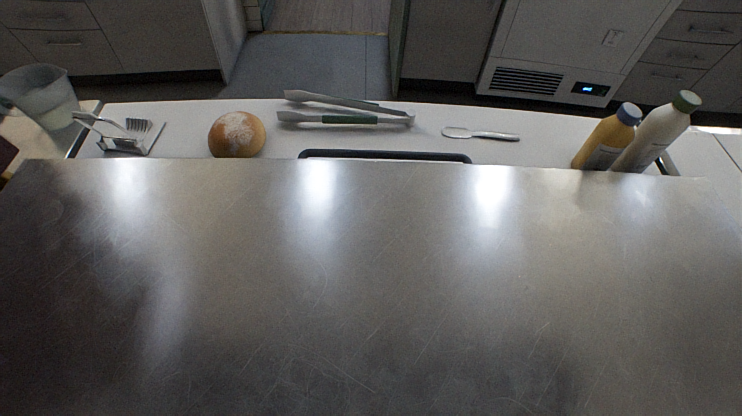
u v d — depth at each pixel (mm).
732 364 390
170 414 336
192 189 487
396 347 392
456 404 361
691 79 1803
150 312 392
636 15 1484
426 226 476
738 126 2157
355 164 524
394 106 699
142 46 1723
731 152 675
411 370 379
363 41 2302
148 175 495
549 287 438
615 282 444
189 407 342
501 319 414
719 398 368
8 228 435
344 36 2324
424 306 419
